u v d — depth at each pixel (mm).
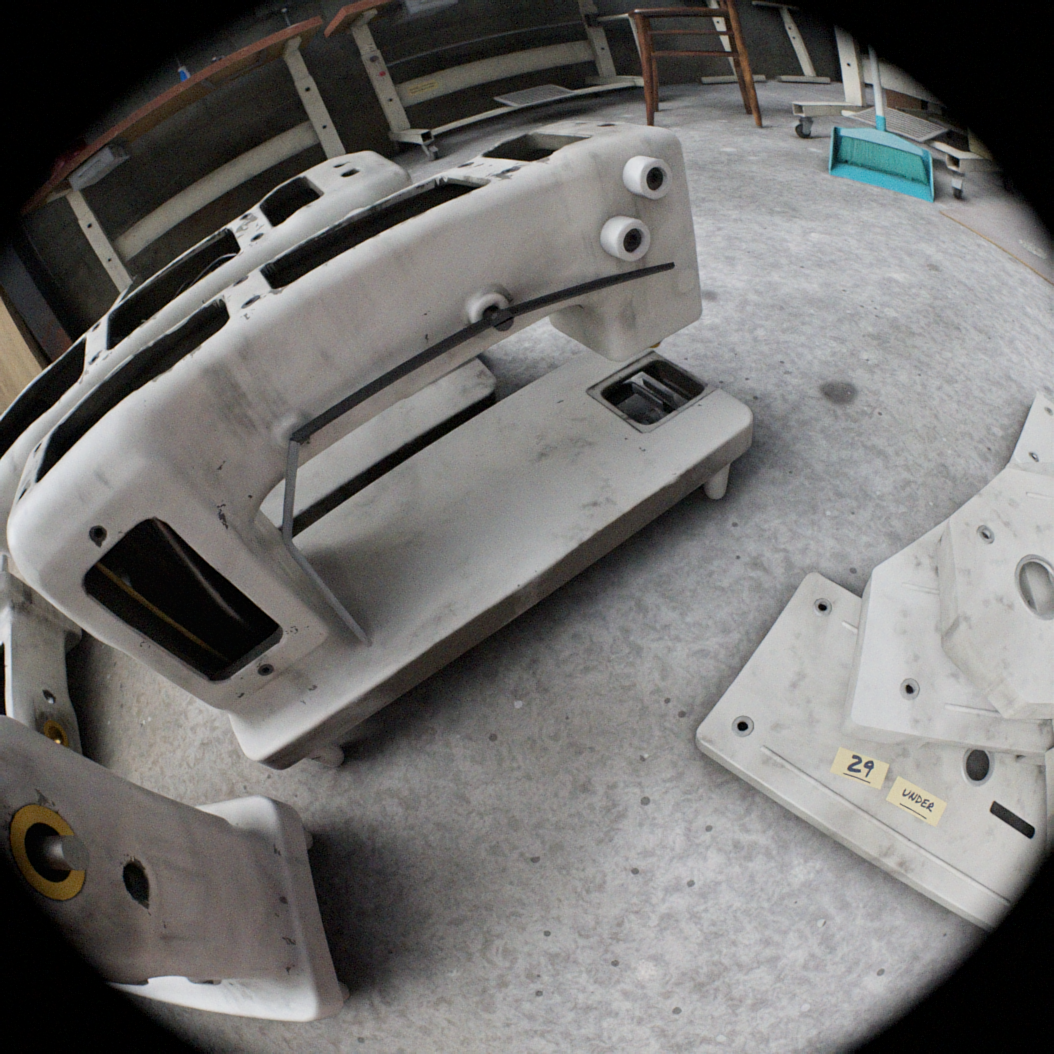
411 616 384
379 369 272
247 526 276
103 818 169
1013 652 221
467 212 239
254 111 1506
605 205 265
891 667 298
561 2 1556
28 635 479
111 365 296
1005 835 219
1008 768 247
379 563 420
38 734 161
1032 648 216
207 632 381
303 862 312
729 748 334
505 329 276
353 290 236
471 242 251
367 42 1326
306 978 238
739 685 358
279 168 1772
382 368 272
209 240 336
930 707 273
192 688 305
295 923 264
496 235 255
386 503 456
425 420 512
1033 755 224
